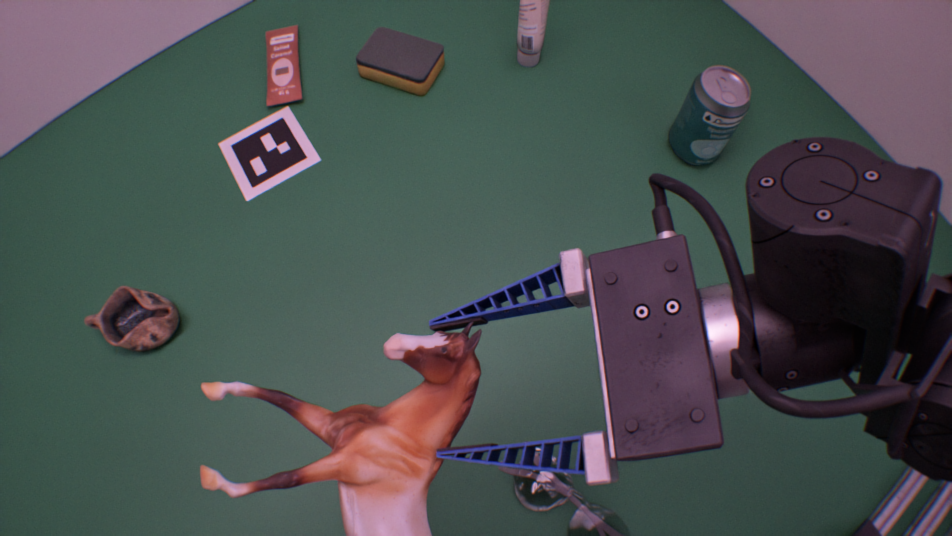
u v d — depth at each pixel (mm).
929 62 547
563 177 655
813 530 493
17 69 609
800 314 218
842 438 529
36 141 692
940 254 614
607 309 276
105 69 706
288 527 506
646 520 506
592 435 270
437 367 311
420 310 592
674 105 698
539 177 655
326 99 703
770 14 722
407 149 671
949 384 174
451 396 317
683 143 633
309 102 702
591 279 286
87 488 513
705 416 242
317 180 655
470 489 521
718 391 255
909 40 556
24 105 654
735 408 547
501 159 664
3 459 520
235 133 685
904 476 501
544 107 695
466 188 649
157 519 504
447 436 320
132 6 662
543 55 730
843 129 688
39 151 684
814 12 657
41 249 624
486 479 525
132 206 646
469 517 511
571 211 637
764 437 534
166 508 509
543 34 677
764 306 242
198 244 624
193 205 645
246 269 612
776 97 707
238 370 567
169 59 741
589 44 738
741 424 540
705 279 604
